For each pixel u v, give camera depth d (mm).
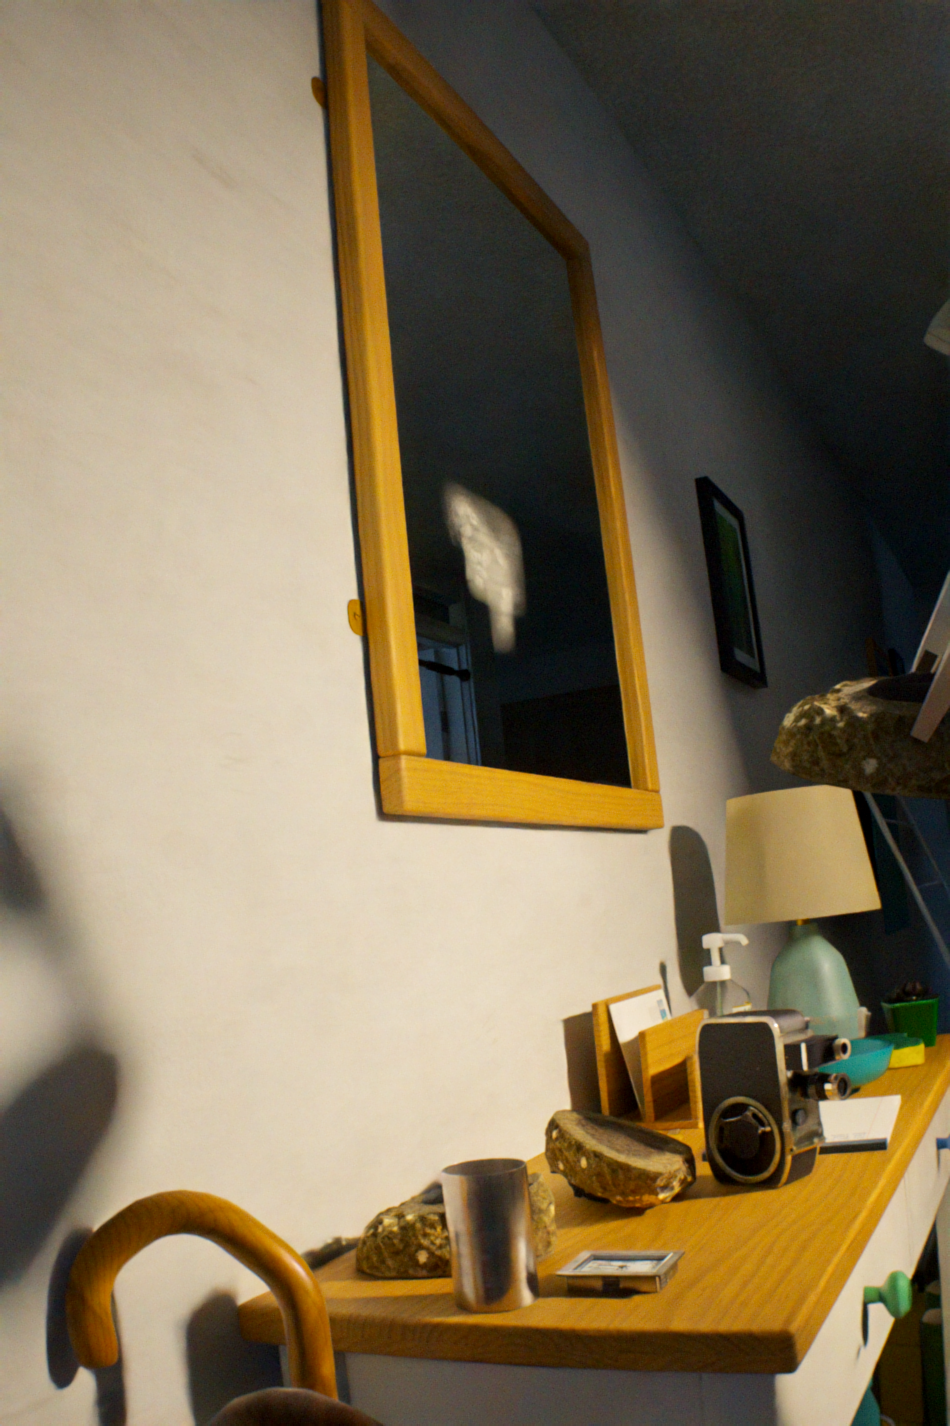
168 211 814
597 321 1602
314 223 1000
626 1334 600
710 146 2083
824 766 604
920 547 4923
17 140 682
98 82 758
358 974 891
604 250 1786
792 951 1528
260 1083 767
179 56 848
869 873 1515
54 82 717
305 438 939
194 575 789
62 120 721
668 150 2089
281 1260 602
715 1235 760
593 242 1741
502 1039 1083
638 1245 759
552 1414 637
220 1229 601
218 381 843
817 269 2565
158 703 738
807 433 3332
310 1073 817
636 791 1437
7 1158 573
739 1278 663
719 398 2338
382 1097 892
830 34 1777
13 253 670
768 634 2380
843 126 2034
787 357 3015
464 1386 660
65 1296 581
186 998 718
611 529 1537
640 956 1438
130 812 701
